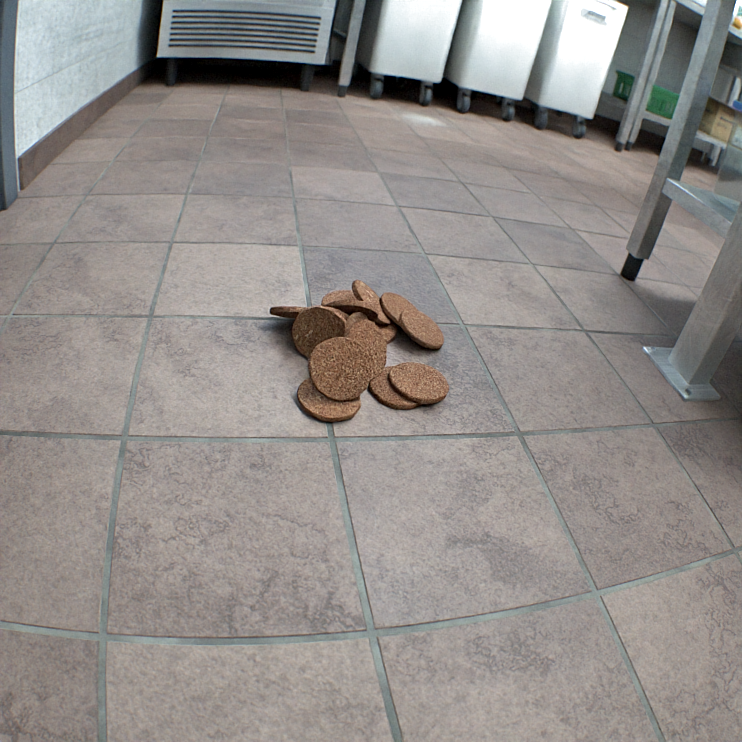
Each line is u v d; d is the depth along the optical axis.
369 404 0.566
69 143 1.056
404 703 0.324
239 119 1.385
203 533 0.401
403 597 0.396
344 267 0.789
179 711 0.281
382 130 1.519
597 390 0.671
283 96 1.727
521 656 0.368
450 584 0.413
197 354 0.571
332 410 0.536
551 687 0.348
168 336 0.584
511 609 0.403
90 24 1.014
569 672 0.360
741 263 0.617
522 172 1.450
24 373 0.482
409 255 0.862
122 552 0.366
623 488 0.537
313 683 0.324
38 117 0.851
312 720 0.301
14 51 0.632
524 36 1.834
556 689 0.347
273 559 0.399
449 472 0.512
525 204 1.211
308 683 0.323
